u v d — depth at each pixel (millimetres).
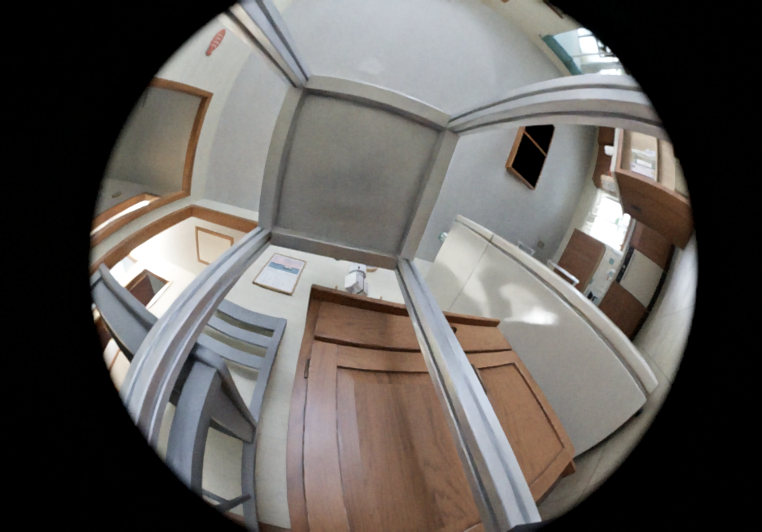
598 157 1673
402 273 404
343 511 81
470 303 1058
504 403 350
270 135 1402
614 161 537
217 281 177
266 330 712
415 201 422
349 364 345
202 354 124
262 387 404
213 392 113
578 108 68
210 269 184
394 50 1127
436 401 327
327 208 398
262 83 1030
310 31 768
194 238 1641
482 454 96
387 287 1512
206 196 1468
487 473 77
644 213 486
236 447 227
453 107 1576
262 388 401
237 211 1583
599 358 301
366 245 459
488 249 1026
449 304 1246
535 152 1839
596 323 361
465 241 1255
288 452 151
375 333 456
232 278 222
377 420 254
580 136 1775
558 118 104
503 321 794
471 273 1123
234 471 144
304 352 342
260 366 473
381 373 363
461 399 155
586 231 2330
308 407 228
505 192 2189
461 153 1870
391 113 318
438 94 1482
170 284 1395
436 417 289
